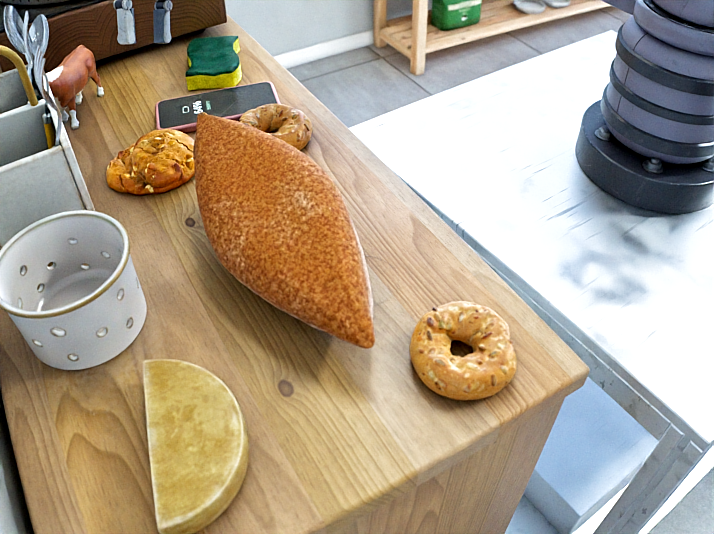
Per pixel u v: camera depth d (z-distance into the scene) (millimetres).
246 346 523
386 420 473
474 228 720
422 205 642
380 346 521
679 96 649
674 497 1087
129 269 503
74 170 549
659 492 610
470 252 595
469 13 2445
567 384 494
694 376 573
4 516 410
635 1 722
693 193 711
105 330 493
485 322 504
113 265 559
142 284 573
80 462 449
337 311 476
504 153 819
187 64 862
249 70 843
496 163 804
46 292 550
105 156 714
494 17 2551
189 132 742
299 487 437
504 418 472
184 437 432
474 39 2433
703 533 1168
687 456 554
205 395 457
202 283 573
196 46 845
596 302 640
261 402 486
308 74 2421
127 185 653
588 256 686
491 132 852
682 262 678
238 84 818
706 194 719
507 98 914
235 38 860
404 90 2326
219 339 528
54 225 525
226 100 770
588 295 647
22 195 535
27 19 505
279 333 532
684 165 728
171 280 576
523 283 665
